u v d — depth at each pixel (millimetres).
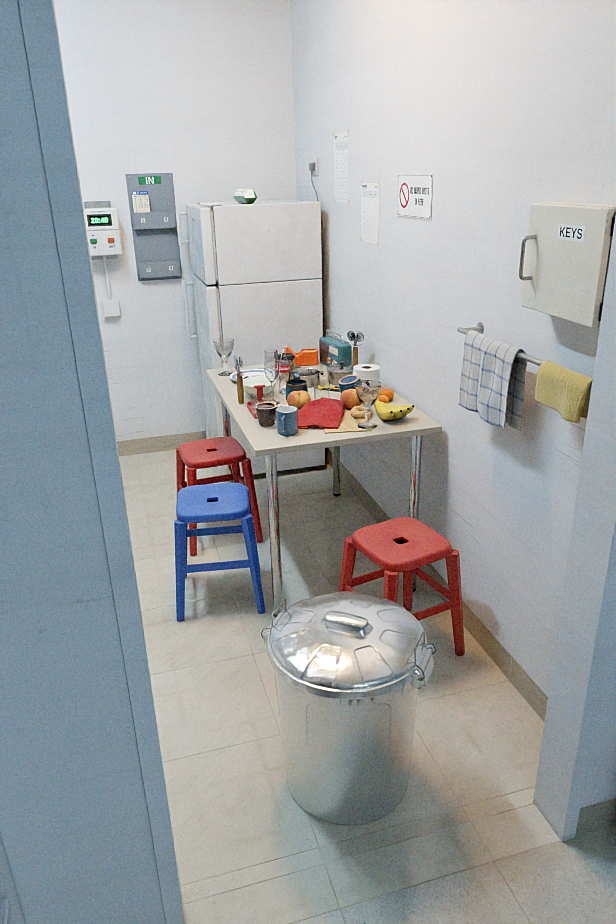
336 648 1712
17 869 1319
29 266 940
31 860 1321
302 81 3616
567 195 1726
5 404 998
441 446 2603
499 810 1870
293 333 3642
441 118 2276
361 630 1755
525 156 1869
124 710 1253
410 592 2664
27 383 995
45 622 1144
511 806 1880
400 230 2698
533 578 2111
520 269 1753
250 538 2610
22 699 1185
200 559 3119
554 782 1772
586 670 1577
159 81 3595
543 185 1812
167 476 3980
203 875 1718
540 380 1782
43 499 1065
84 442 1050
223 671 2417
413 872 1712
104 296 3911
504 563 2267
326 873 1715
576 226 1580
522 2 1794
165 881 1434
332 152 3322
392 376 2973
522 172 1892
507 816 1852
